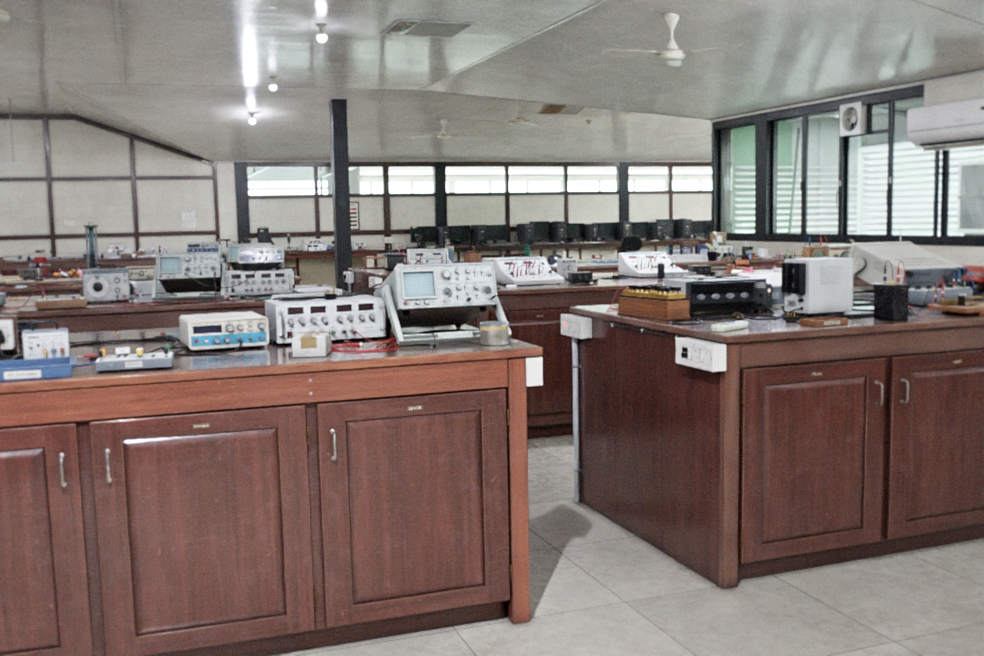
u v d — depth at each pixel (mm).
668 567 3624
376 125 14209
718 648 2931
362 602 2965
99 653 2735
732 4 7316
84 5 7485
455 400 2996
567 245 16831
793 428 3413
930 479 3647
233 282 5512
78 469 2652
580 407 4434
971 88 7932
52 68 10370
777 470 3408
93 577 2710
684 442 3588
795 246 10269
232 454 2784
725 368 3300
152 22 8184
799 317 3739
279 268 5745
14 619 2630
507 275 6009
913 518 3645
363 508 2930
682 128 15812
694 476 3535
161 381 2698
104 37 8768
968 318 3638
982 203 8320
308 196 15845
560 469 5084
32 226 14539
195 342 3108
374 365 2894
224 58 10048
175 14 7900
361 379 2893
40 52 9414
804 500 3459
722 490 3364
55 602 2668
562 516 4278
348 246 13145
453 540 3037
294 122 13722
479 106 13757
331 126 12992
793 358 3402
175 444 2729
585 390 4374
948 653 2852
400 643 3016
